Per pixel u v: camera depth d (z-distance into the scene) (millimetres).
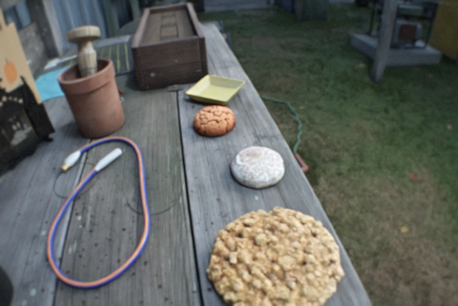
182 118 492
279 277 242
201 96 510
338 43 3441
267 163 360
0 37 405
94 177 385
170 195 354
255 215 302
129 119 501
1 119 367
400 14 2781
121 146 439
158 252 290
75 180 381
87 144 448
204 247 293
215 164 395
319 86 2467
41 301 238
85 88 396
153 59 547
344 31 3819
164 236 306
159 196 354
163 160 408
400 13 2698
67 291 251
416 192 1453
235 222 298
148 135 458
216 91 553
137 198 352
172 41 533
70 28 1277
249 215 305
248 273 250
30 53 733
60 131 486
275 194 347
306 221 291
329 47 3303
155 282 263
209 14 4915
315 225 286
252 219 294
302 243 267
